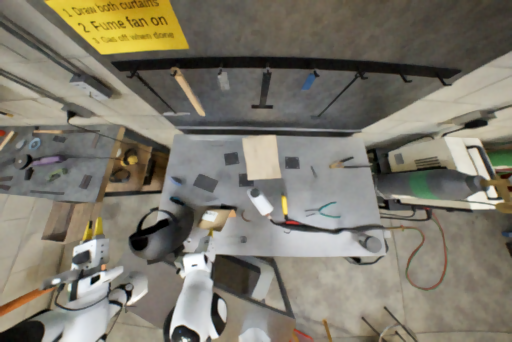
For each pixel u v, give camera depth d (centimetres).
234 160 82.5
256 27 31.3
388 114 66.7
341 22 29.1
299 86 50.9
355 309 120.5
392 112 64.7
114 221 150.3
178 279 75.4
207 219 65.9
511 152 81.4
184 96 58.6
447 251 132.3
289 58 38.9
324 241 68.3
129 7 26.5
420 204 81.8
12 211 104.0
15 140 88.6
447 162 69.3
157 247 44.8
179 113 65.6
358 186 76.6
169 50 37.4
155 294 72.9
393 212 148.1
